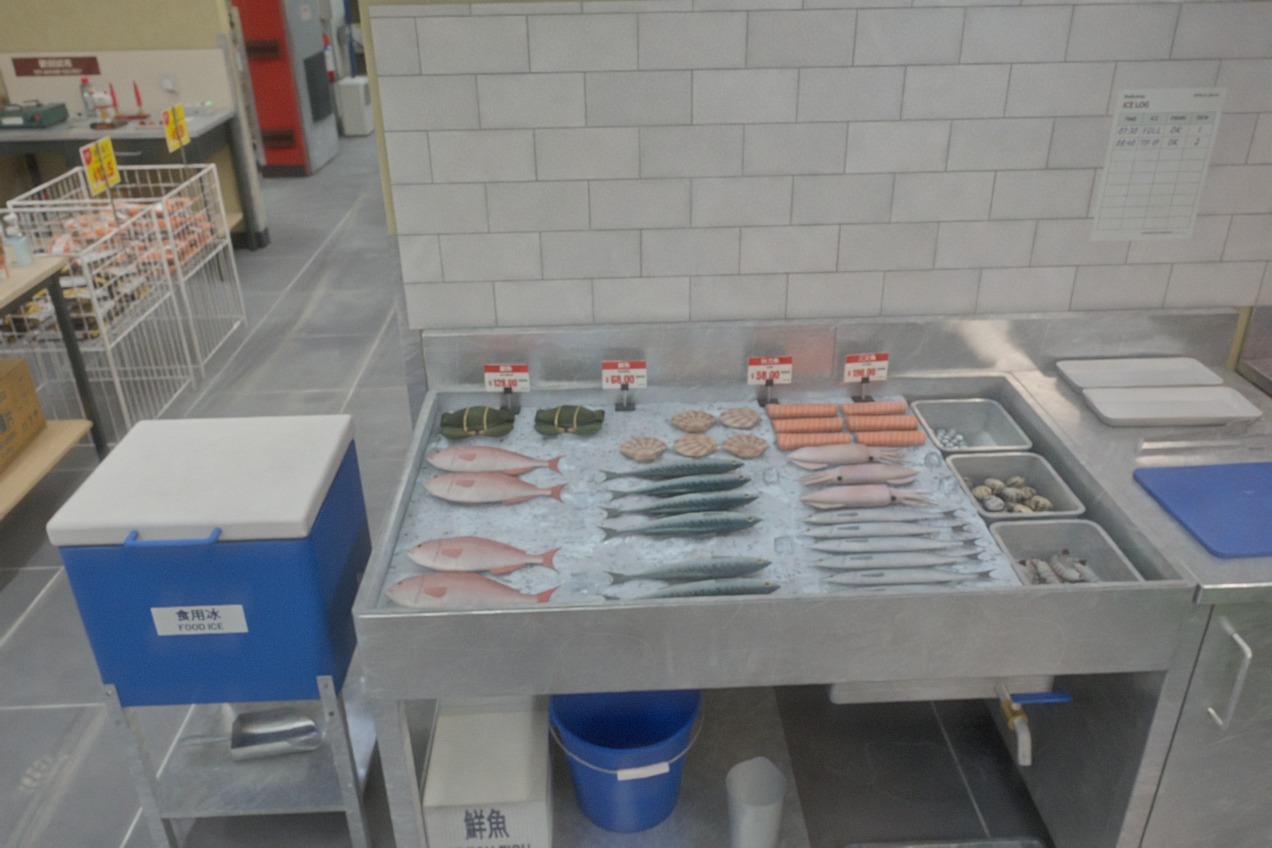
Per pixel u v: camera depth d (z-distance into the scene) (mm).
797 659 1486
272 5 7018
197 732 2221
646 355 2080
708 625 1450
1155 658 1513
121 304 3738
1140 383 2060
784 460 1884
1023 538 1699
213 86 5525
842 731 2408
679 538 1655
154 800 2003
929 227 2015
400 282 2027
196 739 2126
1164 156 1968
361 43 9700
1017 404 2051
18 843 2149
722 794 2001
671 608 1434
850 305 2084
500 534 1672
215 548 1733
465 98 1865
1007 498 1841
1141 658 1512
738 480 1765
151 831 2041
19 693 2566
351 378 4278
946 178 1971
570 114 1886
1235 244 2057
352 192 7137
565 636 1449
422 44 1820
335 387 4199
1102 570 1651
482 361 2071
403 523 1709
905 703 2490
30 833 2172
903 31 1843
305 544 1747
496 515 1727
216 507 1742
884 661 1494
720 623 1449
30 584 2985
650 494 1765
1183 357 2132
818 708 2478
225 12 5467
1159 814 1686
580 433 1946
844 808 2202
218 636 1819
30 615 2852
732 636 1461
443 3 1797
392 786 1583
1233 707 1521
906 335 2083
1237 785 1662
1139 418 1878
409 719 2464
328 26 8964
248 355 4517
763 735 2142
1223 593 1462
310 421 2033
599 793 1865
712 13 1816
